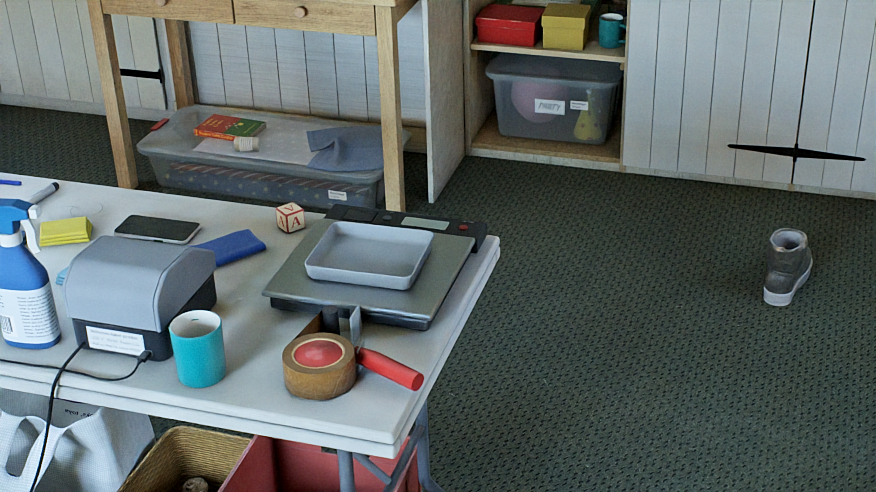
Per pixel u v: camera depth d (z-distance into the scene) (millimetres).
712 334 3332
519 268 3653
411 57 4179
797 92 3832
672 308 3446
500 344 3321
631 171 4154
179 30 4321
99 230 2391
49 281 2017
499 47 4090
